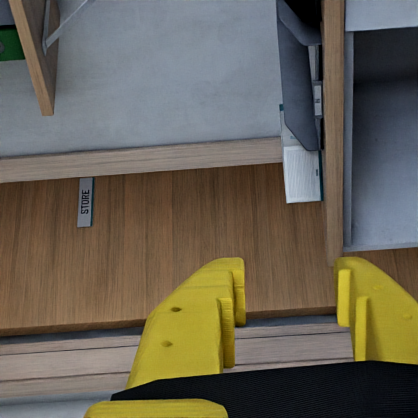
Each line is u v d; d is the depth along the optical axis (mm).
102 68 2582
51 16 2352
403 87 2575
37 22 2201
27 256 3846
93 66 2576
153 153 2784
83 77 2602
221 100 2667
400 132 2501
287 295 3673
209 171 3993
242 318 210
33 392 3627
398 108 2541
